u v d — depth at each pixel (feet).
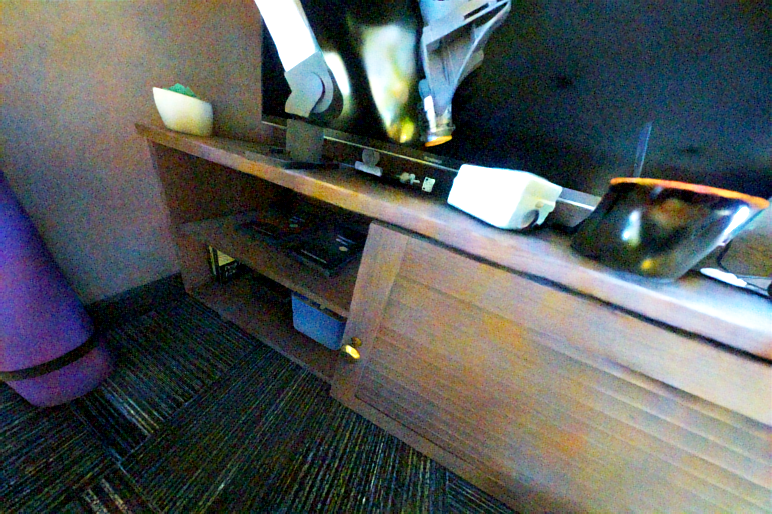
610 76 0.839
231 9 1.618
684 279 0.822
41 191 1.117
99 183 1.310
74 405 1.174
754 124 0.742
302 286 1.142
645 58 0.787
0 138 0.959
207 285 1.735
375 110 1.241
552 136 0.977
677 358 0.506
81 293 1.406
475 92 1.030
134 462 1.046
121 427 1.147
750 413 0.487
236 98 1.909
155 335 1.663
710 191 0.473
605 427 0.653
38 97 1.012
